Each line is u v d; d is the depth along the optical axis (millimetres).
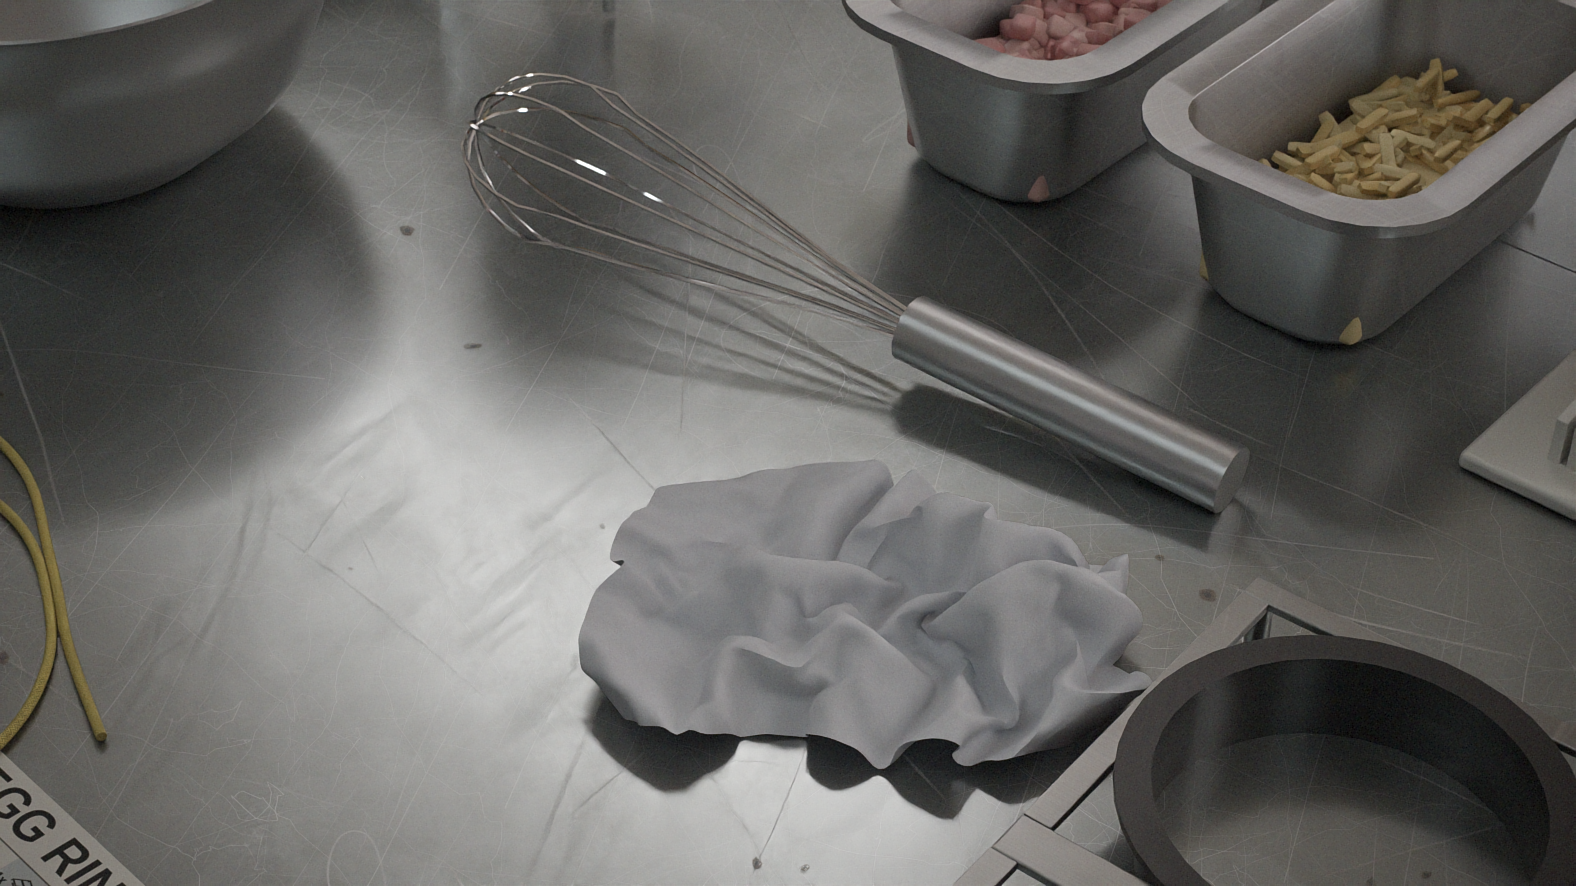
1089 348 834
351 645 725
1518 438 791
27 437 795
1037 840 639
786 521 756
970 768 690
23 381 816
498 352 830
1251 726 696
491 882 658
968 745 691
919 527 742
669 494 768
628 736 698
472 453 791
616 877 660
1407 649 688
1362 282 808
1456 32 906
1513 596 745
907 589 743
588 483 780
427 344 833
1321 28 875
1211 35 914
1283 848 669
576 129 933
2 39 956
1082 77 837
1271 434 801
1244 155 861
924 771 689
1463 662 723
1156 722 666
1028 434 800
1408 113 877
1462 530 767
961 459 790
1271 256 818
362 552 755
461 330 839
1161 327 843
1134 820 640
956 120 882
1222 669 682
